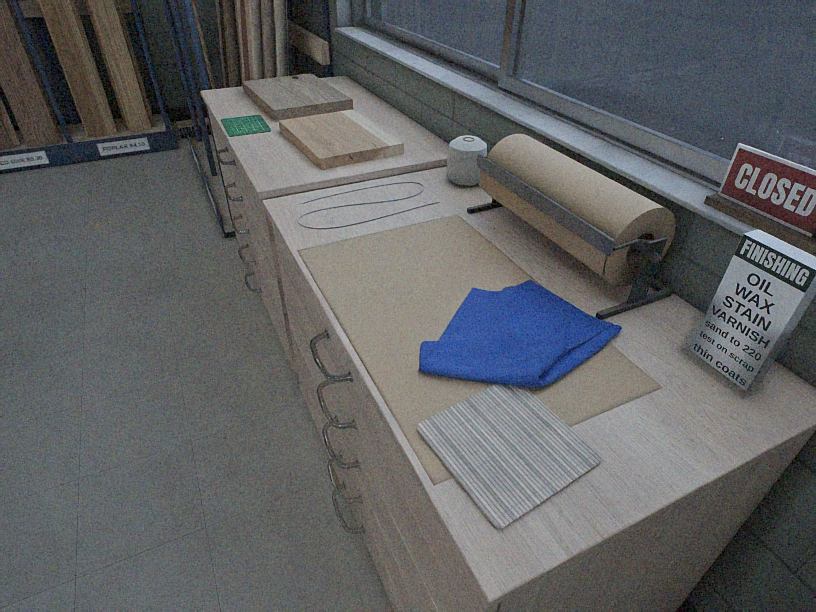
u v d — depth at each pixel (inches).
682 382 29.81
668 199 35.43
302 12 98.70
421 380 29.69
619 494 23.98
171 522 53.29
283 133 62.64
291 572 49.36
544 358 29.64
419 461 25.32
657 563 31.60
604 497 23.85
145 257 94.09
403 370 30.31
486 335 32.73
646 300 35.46
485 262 39.85
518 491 23.85
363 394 32.78
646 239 34.60
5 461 58.99
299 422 63.92
